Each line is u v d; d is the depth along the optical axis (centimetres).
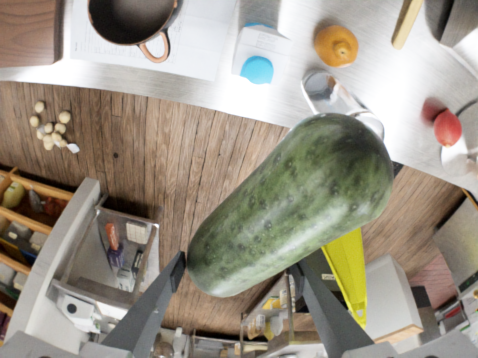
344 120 9.1
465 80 35.3
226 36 35.2
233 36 35.2
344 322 8.0
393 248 231.3
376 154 8.3
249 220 10.8
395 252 237.0
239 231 11.2
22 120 136.8
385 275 222.2
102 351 5.7
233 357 434.4
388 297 203.9
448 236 182.8
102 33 25.8
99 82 39.3
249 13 32.7
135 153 158.6
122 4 28.1
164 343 373.5
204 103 42.9
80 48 34.5
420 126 43.8
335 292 173.5
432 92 38.5
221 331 414.8
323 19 32.6
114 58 36.6
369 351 5.9
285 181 9.5
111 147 155.3
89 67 37.2
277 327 283.0
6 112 130.4
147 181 174.3
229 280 12.8
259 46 24.5
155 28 30.3
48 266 109.6
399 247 230.9
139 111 138.9
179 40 35.4
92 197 167.2
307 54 36.7
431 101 39.8
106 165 165.2
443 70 35.1
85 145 153.8
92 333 171.1
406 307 181.8
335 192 8.3
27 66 33.2
